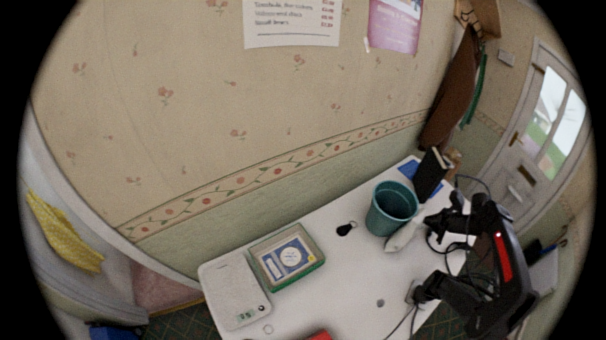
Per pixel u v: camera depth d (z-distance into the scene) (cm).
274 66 28.3
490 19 31.3
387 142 72.9
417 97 63.4
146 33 11.6
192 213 38.9
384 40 35.1
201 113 26.5
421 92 62.7
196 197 36.9
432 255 49.9
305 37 26.7
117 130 17.2
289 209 63.1
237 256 49.9
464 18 38.5
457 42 52.3
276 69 28.9
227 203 44.2
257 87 29.5
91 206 17.9
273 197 53.6
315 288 45.3
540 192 56.6
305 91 35.7
